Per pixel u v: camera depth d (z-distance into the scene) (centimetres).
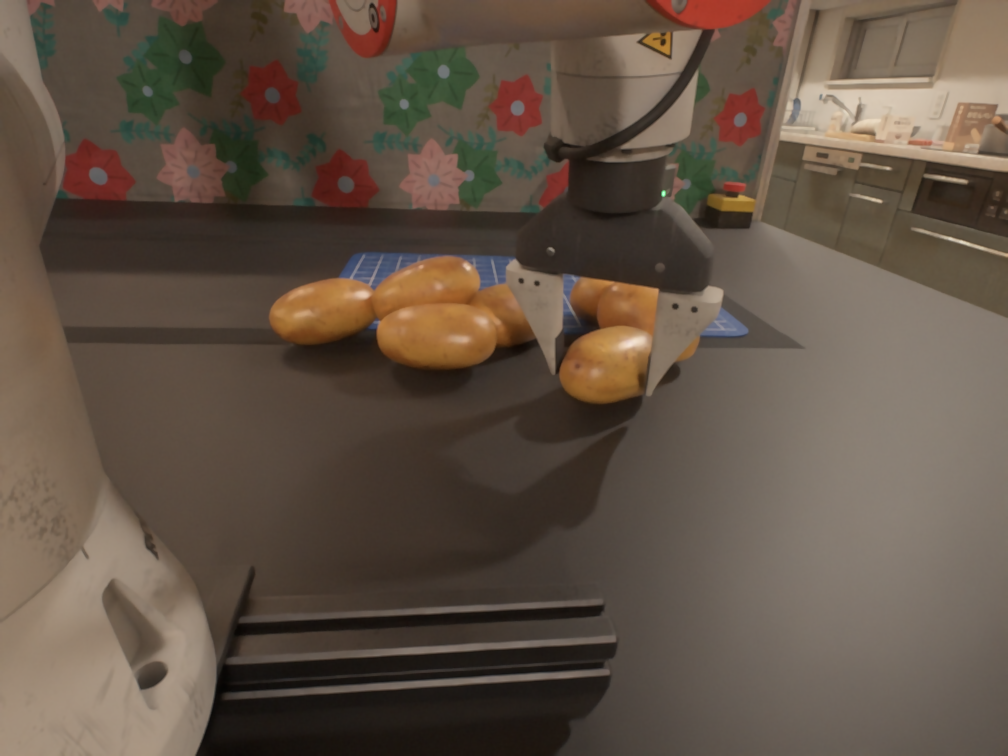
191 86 104.5
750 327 63.3
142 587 16.1
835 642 26.1
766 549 31.5
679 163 119.6
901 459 40.4
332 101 107.9
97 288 64.5
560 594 23.9
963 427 45.1
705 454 39.8
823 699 23.6
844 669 24.9
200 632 18.2
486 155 114.9
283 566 28.6
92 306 59.4
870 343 60.8
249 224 97.4
